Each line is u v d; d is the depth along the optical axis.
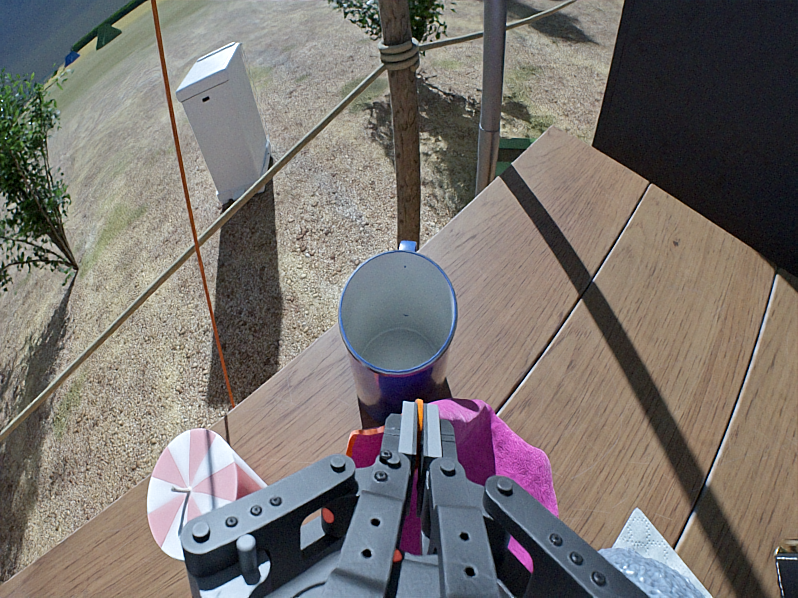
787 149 0.174
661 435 0.172
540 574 0.061
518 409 0.236
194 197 2.239
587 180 0.325
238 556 0.077
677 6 0.227
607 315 0.239
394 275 0.274
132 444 1.315
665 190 0.327
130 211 2.520
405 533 0.217
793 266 0.194
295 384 0.325
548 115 1.557
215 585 0.073
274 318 1.431
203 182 2.312
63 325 2.011
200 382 1.378
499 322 0.282
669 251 0.237
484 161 0.415
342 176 1.810
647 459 0.171
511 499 0.077
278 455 0.291
